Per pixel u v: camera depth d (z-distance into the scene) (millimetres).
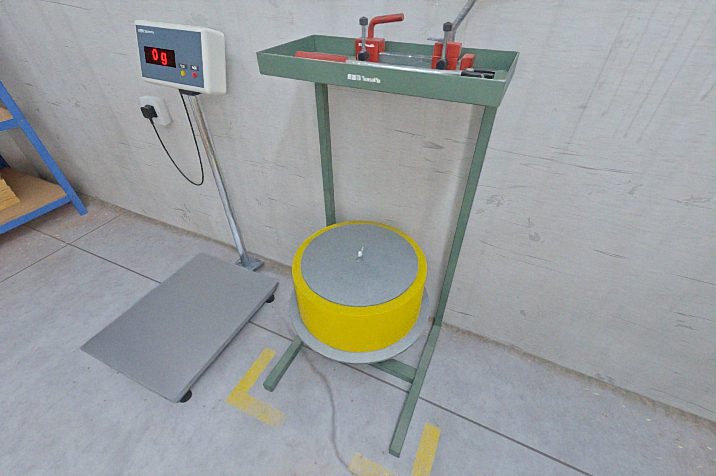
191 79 876
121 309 1297
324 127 910
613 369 1032
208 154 1074
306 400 1029
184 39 845
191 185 1417
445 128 817
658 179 695
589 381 1075
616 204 755
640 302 868
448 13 680
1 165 1852
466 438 950
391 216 1051
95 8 1072
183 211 1568
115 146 1487
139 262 1494
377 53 716
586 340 1011
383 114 864
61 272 1449
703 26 551
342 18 771
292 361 1125
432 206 964
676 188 692
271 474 885
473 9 660
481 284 1057
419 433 959
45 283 1401
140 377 1003
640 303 870
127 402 1029
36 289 1376
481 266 1015
